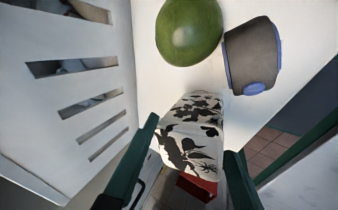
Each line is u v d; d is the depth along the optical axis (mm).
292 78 121
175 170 1396
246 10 111
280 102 136
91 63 255
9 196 216
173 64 116
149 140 80
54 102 116
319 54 104
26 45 87
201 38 90
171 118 121
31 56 91
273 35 71
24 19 82
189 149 106
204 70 158
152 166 502
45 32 93
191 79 173
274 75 79
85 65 270
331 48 99
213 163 101
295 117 596
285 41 109
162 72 190
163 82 200
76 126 146
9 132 94
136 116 278
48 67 306
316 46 102
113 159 310
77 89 131
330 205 249
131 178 57
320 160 212
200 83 170
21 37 83
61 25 101
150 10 150
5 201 210
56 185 149
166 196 1152
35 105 103
